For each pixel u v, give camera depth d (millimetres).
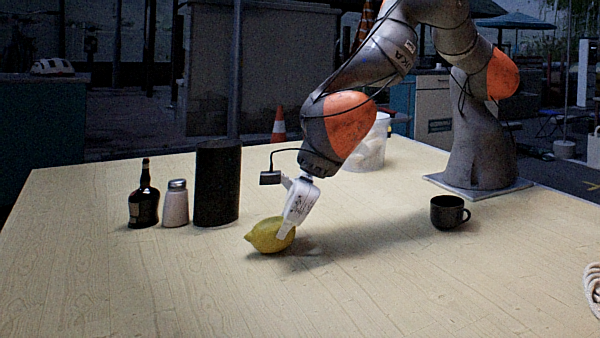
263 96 5686
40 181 1322
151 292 780
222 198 1051
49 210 1114
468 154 1403
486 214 1208
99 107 6888
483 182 1375
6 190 2734
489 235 1073
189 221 1083
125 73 9745
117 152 4367
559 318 752
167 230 1029
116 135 5080
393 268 897
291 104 5922
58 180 1338
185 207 1061
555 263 946
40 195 1212
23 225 1024
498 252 986
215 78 5322
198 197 1042
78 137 2945
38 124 2818
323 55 6192
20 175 2772
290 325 705
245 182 1391
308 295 790
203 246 958
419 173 1566
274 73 5767
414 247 994
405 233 1065
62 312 715
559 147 4872
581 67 9045
